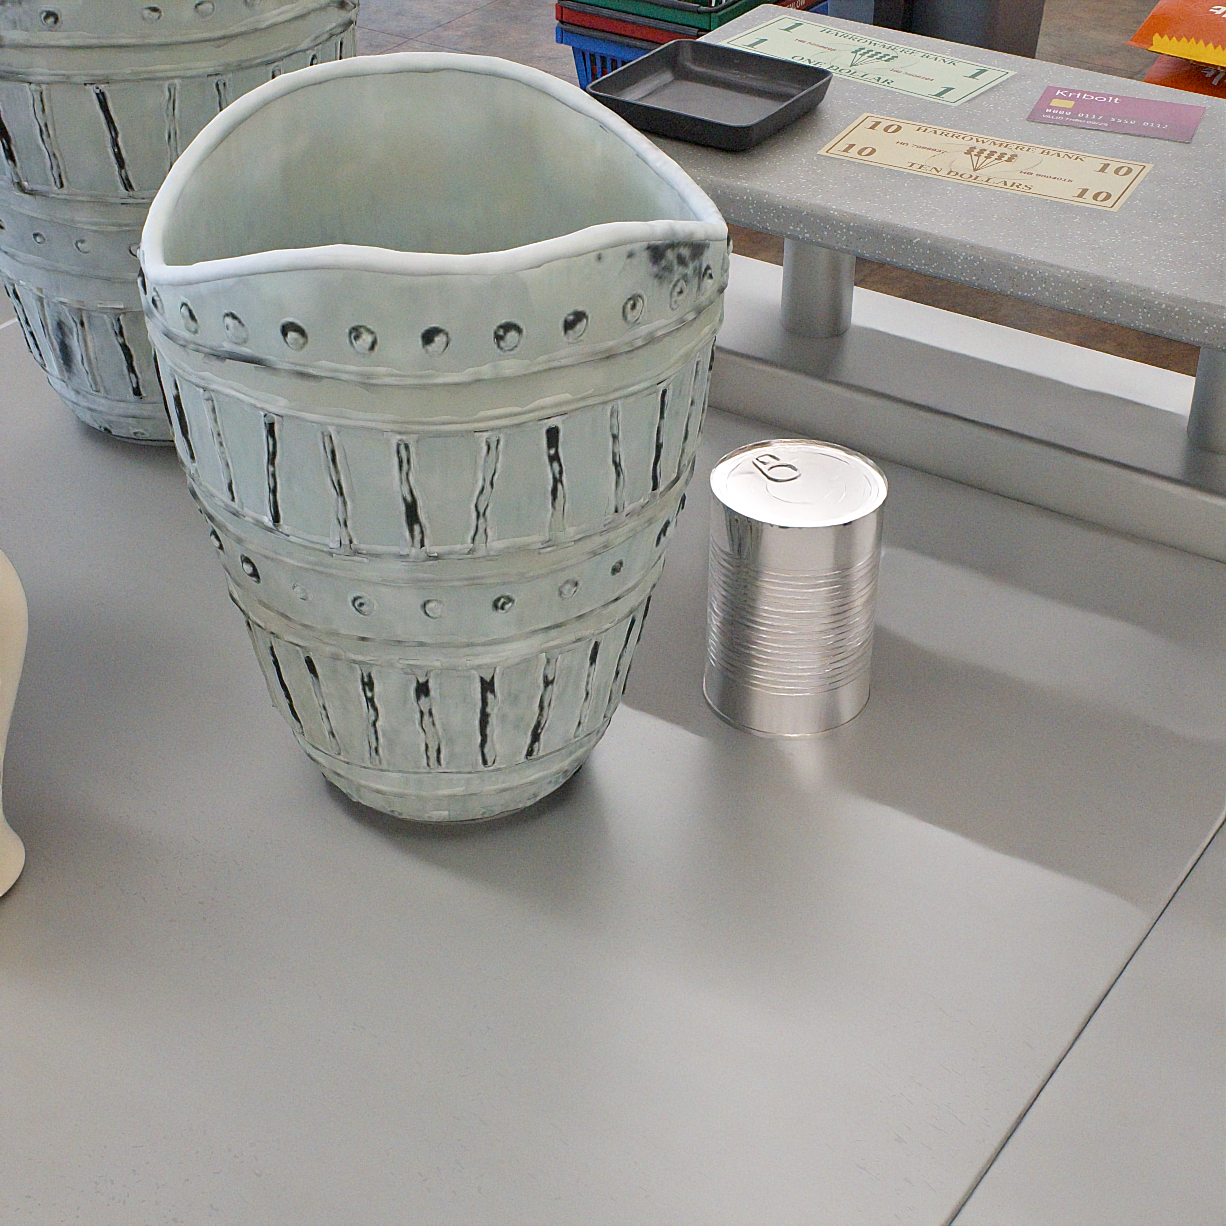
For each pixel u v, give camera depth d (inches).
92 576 43.88
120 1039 33.26
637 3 142.84
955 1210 30.70
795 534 37.36
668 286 31.67
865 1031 33.54
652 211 36.38
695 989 34.27
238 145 35.92
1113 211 43.35
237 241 36.55
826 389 48.14
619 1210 30.61
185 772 38.67
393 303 29.98
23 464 47.53
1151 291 40.44
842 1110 32.20
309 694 35.59
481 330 30.29
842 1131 31.86
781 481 38.69
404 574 32.70
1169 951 35.09
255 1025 33.53
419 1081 32.60
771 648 38.66
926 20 137.26
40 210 43.66
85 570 44.06
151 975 34.42
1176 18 128.74
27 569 44.07
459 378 30.55
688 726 39.93
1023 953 35.02
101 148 42.41
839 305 49.47
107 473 47.24
